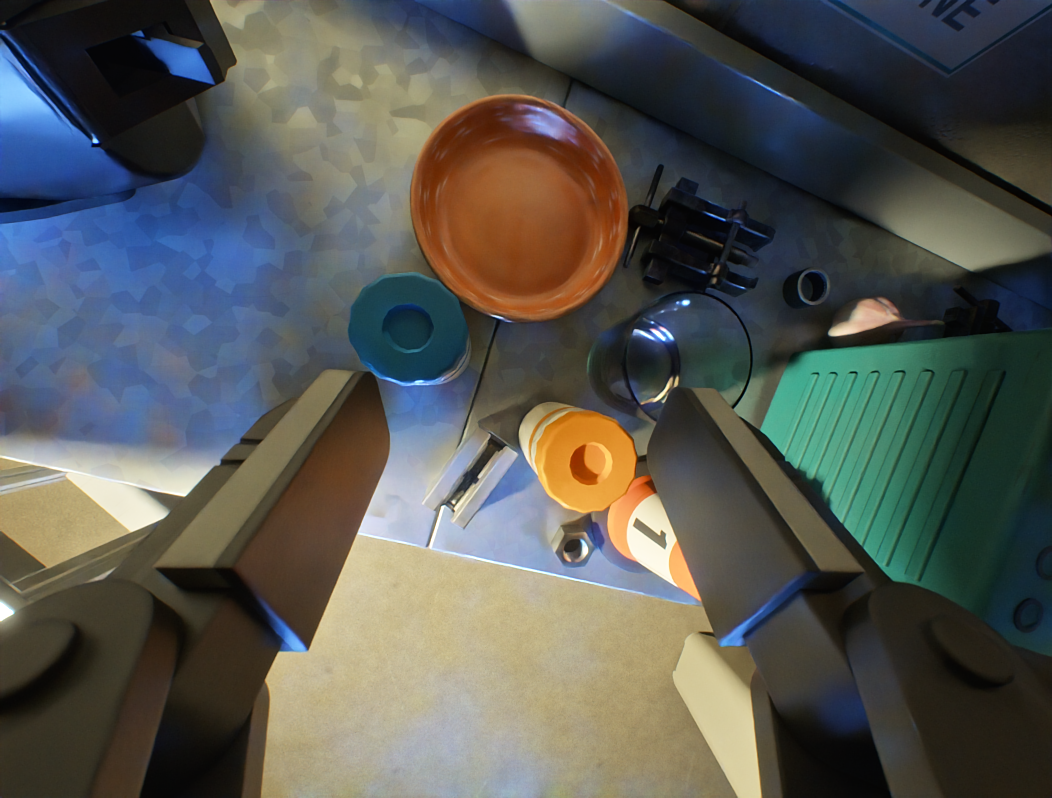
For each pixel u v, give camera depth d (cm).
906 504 19.1
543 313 25.4
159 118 17.9
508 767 127.4
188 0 16.4
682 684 128.7
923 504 18.6
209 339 24.3
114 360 23.5
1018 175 27.4
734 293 28.7
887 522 19.8
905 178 26.9
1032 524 15.7
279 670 112.2
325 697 115.1
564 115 24.5
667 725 137.1
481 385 27.6
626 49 23.8
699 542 5.4
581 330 28.6
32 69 13.0
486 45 26.0
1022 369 17.1
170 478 24.5
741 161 29.9
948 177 26.3
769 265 31.0
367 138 25.1
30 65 12.9
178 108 19.0
